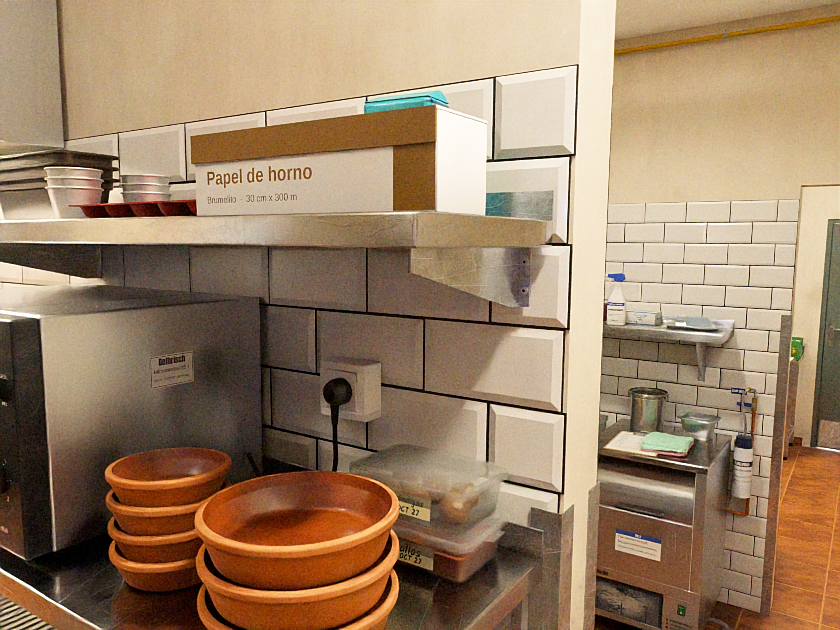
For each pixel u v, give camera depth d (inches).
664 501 114.56
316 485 29.85
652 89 133.21
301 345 41.37
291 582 23.02
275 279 42.10
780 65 120.42
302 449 42.18
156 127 47.75
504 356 33.45
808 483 201.88
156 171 47.95
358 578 23.67
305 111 39.43
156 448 36.13
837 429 233.28
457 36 33.59
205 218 27.84
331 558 23.04
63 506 32.09
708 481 111.13
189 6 44.73
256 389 41.79
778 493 126.96
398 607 28.41
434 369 35.91
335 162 25.35
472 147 24.70
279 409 43.03
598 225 33.91
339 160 25.23
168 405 36.56
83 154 42.36
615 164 138.72
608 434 128.28
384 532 24.70
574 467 33.56
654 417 129.69
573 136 30.53
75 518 32.63
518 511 33.82
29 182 43.52
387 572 24.81
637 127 135.53
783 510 181.33
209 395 38.81
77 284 51.46
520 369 33.01
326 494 29.70
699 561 111.70
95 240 32.63
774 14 120.20
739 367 128.67
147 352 35.25
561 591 33.08
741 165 125.49
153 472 32.63
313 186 26.09
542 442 32.70
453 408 35.45
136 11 47.99
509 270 31.29
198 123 45.02
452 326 35.09
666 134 132.51
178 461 33.28
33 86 51.90
